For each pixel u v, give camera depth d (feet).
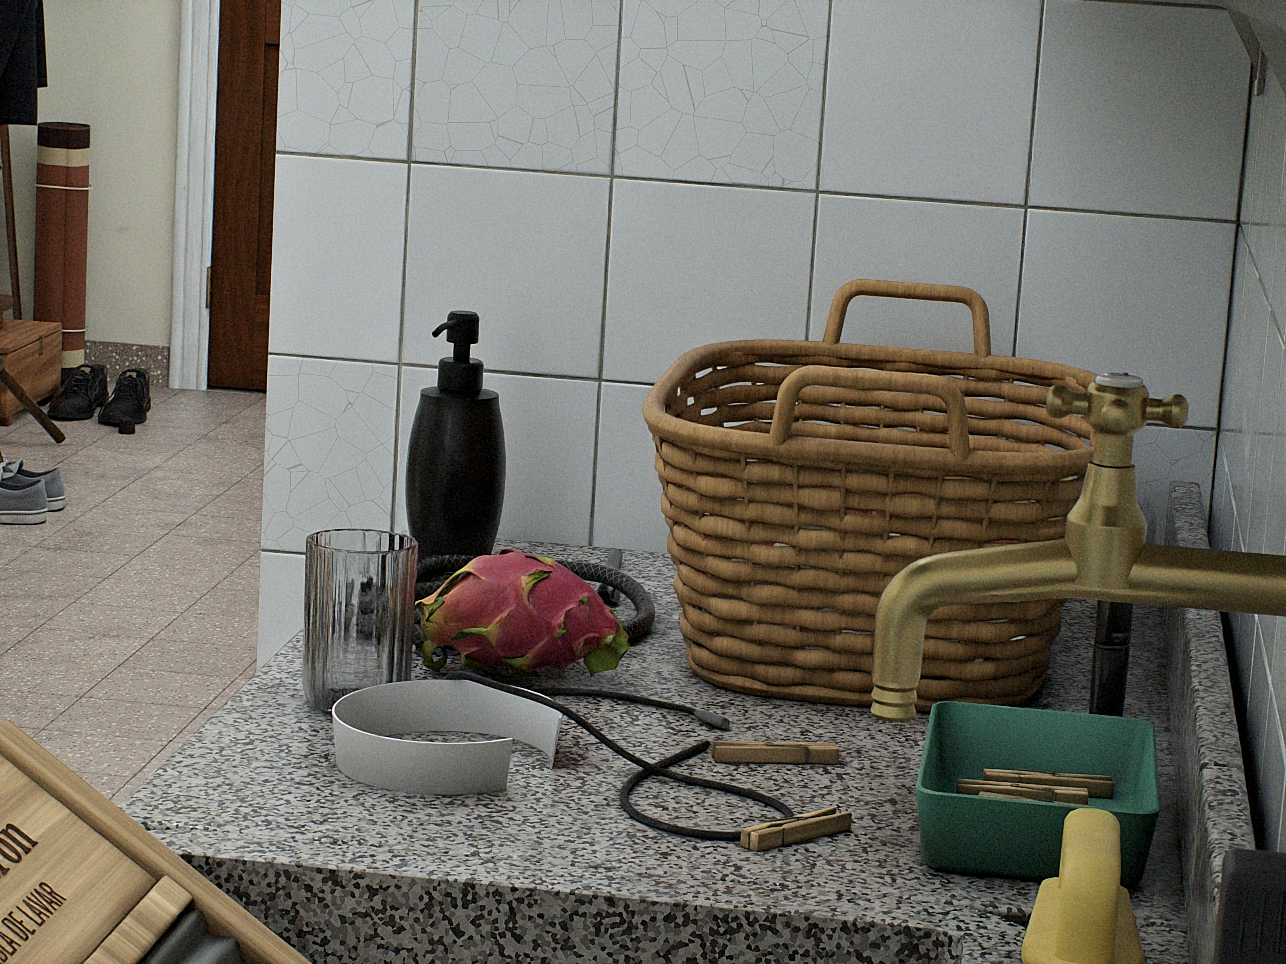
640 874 5.553
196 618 19.062
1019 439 7.670
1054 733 6.182
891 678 4.265
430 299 8.051
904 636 4.253
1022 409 7.680
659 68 7.873
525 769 6.124
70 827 5.223
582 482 8.087
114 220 26.267
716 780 6.128
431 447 7.636
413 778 5.926
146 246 26.272
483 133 7.958
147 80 26.020
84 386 25.086
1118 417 4.105
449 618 6.675
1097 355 7.861
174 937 5.144
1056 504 6.573
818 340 7.943
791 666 6.697
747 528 6.601
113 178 26.204
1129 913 5.131
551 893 5.453
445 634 6.695
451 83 7.946
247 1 25.803
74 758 16.165
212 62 25.897
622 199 7.943
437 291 8.045
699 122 7.884
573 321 8.014
